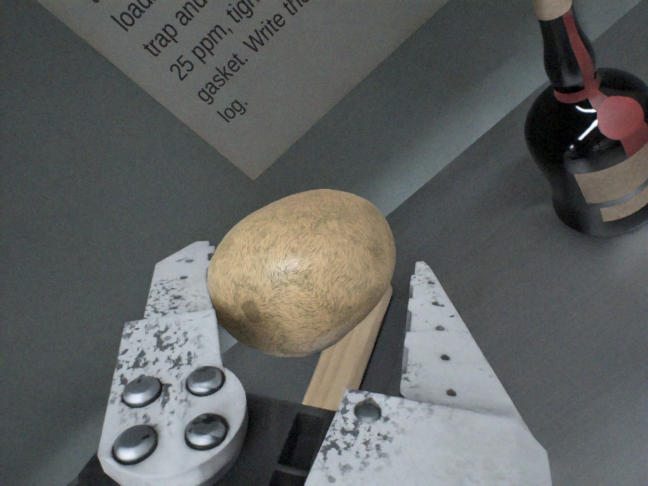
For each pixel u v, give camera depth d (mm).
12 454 459
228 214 369
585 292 266
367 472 64
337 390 283
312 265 99
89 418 462
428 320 106
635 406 225
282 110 329
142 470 61
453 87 364
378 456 66
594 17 366
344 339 299
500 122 369
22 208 313
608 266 265
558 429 240
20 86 269
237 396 72
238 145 334
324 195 117
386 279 115
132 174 324
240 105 317
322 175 375
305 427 80
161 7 266
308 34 302
